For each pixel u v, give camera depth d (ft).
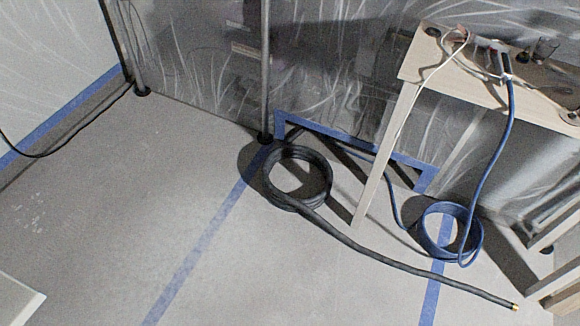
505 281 4.604
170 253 4.525
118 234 4.628
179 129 5.789
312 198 4.859
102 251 4.474
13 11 4.209
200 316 4.096
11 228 4.564
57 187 4.981
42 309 4.007
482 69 2.938
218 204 5.004
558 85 2.985
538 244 4.731
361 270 4.568
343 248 4.735
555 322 4.324
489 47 3.039
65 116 5.420
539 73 3.068
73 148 5.411
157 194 5.031
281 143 5.760
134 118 5.866
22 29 4.387
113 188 5.038
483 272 4.660
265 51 4.477
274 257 4.593
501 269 4.702
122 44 5.997
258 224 4.861
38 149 5.248
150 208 4.890
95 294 4.154
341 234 4.722
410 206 5.206
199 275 4.383
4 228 4.556
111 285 4.230
